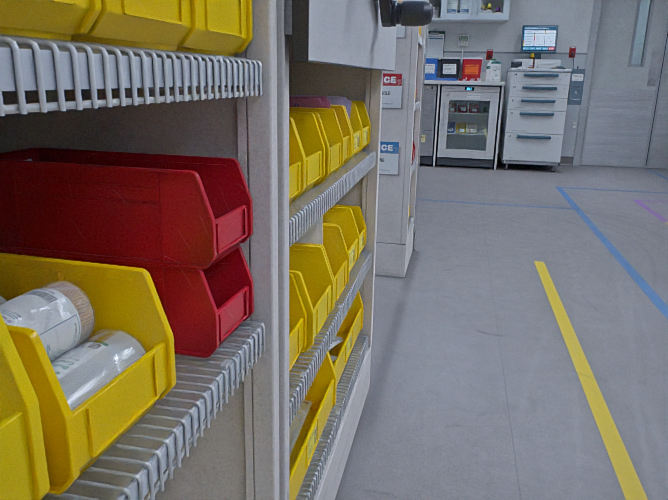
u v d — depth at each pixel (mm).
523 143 6293
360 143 1444
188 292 610
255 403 775
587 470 1491
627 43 6485
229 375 627
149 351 502
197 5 500
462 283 2835
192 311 615
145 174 586
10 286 547
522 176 6030
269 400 769
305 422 1277
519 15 6567
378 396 1815
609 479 1459
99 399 434
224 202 678
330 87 1588
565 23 6497
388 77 2660
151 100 426
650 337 2279
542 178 5934
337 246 1320
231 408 800
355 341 1725
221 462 827
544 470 1487
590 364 2050
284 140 727
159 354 511
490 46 6711
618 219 4229
